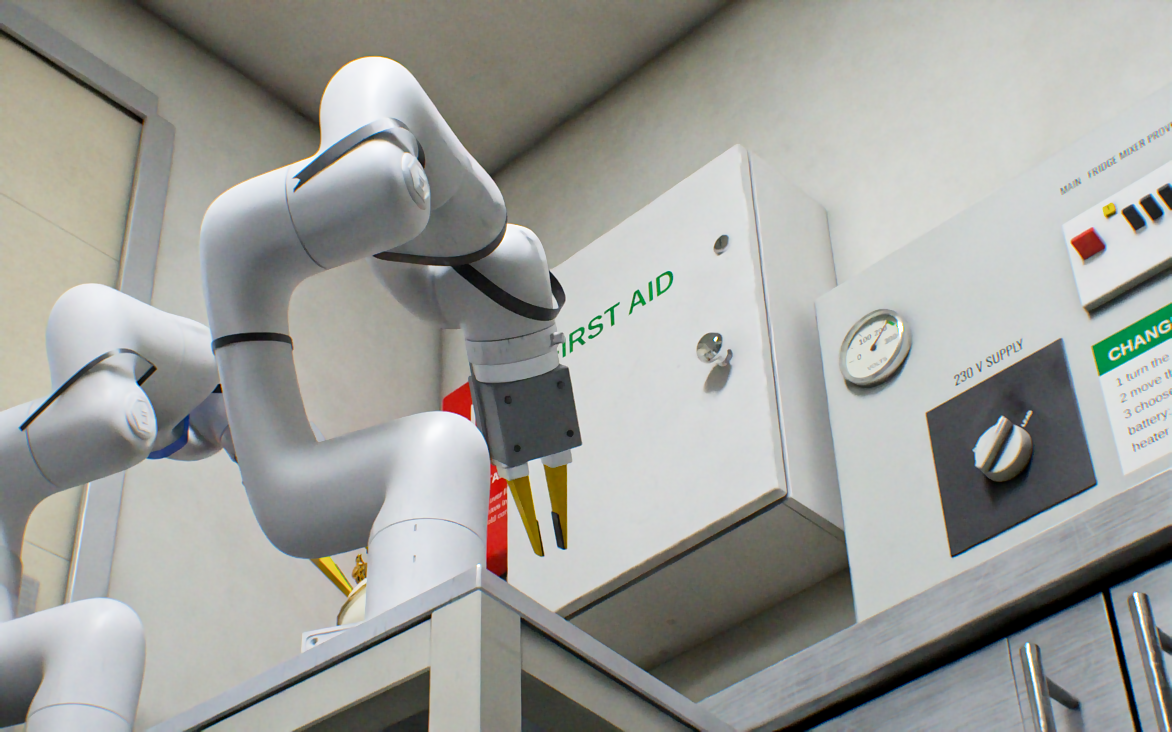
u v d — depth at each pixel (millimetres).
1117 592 1196
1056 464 1716
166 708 2027
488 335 1630
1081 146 1876
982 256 1901
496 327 1626
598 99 2689
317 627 2247
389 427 1383
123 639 1532
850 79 2318
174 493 2180
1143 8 2028
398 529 1319
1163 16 2003
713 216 2123
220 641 2127
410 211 1405
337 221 1401
